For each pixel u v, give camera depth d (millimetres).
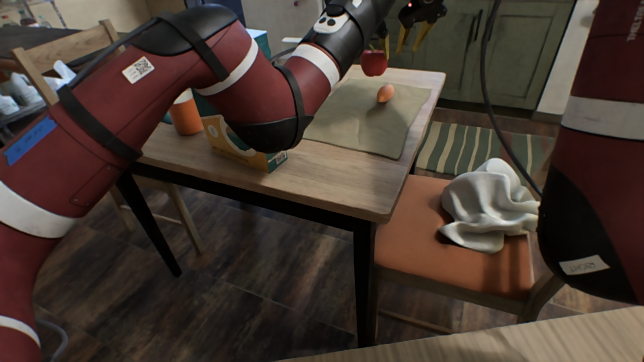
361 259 852
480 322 1239
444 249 921
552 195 358
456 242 915
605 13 302
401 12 763
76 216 392
